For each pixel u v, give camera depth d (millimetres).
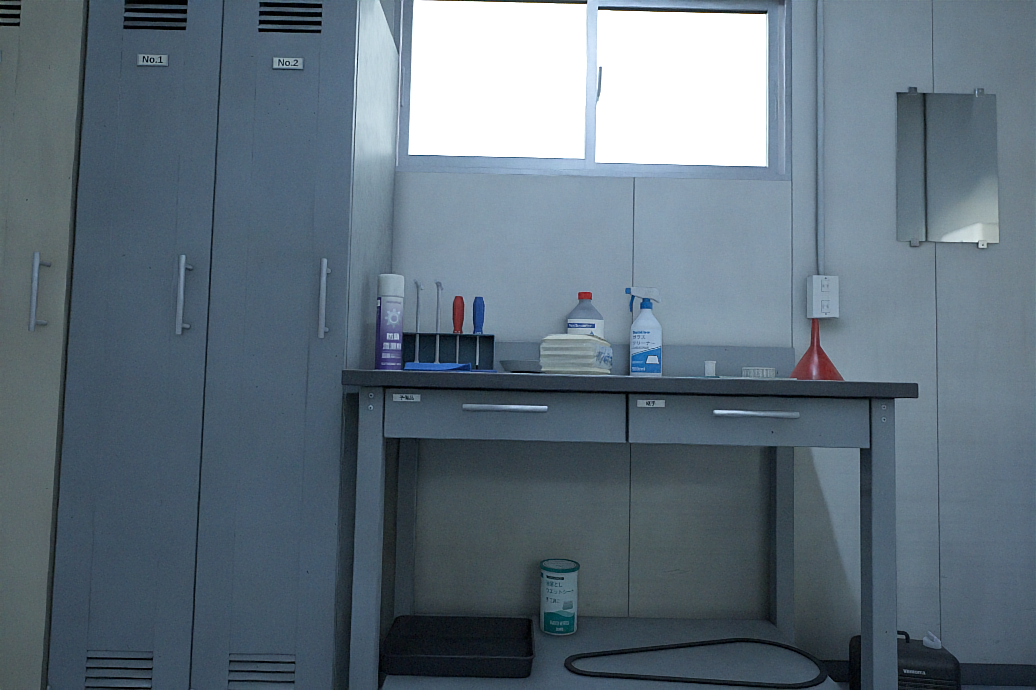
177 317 1387
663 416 1350
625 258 1949
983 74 1983
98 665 1388
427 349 1867
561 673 1485
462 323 1827
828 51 1986
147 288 1435
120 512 1407
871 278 1947
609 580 1896
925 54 1986
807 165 1966
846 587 1897
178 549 1403
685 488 1911
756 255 1950
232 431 1418
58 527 1405
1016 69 1984
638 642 1674
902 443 1920
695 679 1456
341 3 1472
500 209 1956
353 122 1462
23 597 1397
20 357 1425
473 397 1351
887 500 1342
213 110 1457
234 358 1427
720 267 1948
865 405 1352
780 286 1945
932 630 1890
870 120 1974
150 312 1432
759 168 2010
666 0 2039
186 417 1419
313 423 1419
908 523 1907
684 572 1898
